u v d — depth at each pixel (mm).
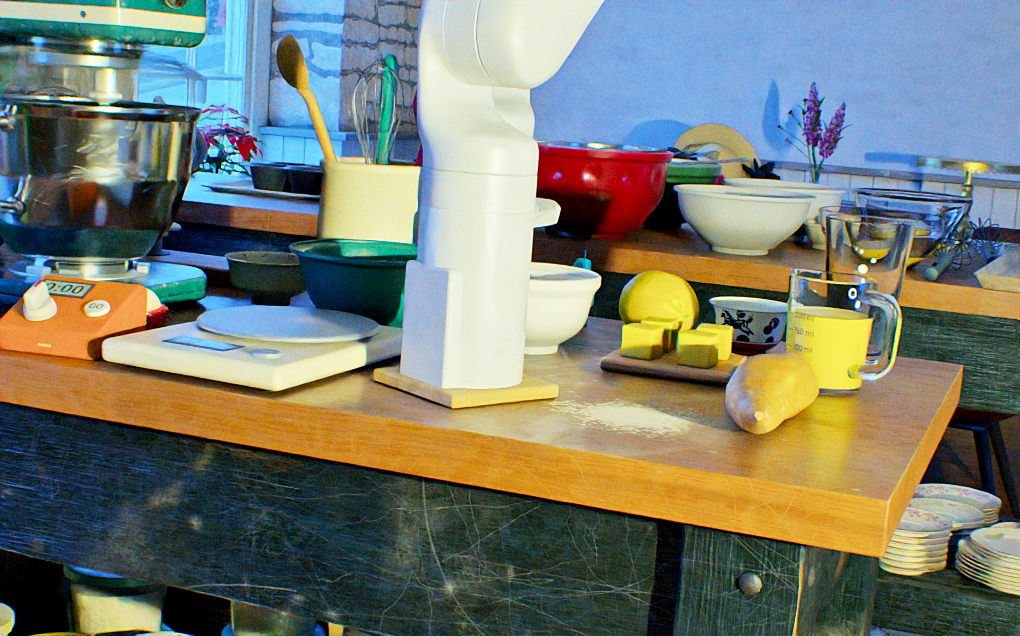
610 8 6351
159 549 1241
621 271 2344
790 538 984
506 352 1162
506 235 1141
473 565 1132
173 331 1240
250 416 1128
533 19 1097
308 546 1185
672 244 2454
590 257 2360
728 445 1076
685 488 1006
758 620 1033
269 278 1511
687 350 1308
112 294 1263
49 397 1197
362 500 1160
